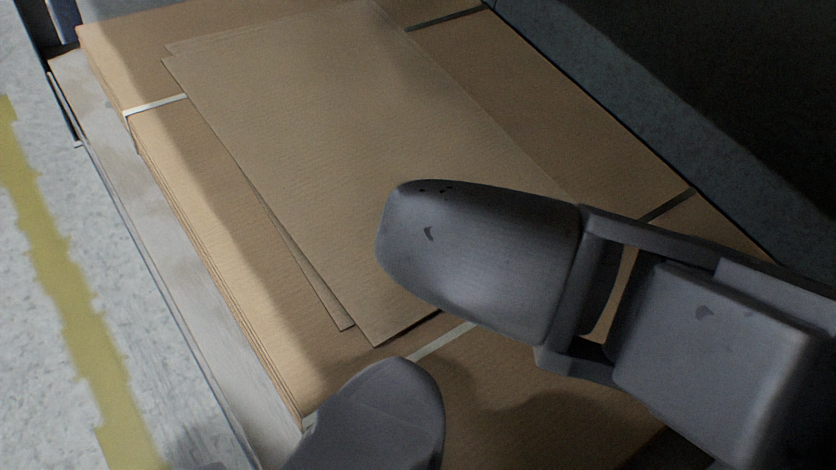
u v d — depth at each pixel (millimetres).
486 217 92
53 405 758
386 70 866
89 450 733
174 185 698
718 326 76
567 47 1032
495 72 918
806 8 704
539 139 842
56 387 772
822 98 730
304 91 812
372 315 624
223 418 781
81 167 987
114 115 840
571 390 619
